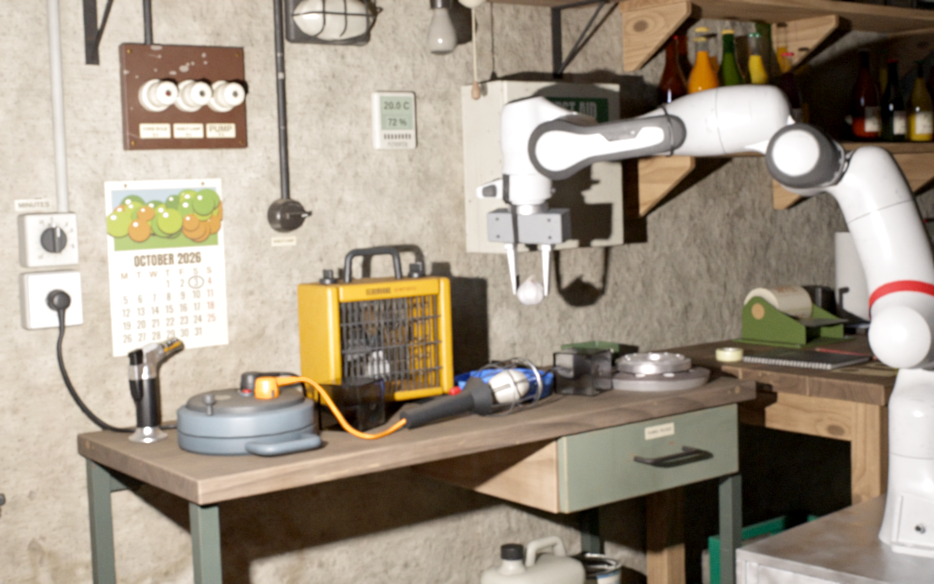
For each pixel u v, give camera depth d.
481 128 2.470
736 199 3.011
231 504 2.243
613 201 2.582
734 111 2.037
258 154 2.252
